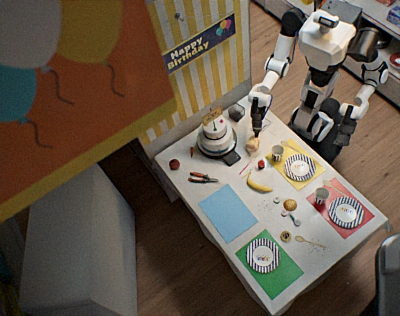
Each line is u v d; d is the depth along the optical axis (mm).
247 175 2277
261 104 2136
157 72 308
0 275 2672
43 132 281
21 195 312
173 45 1916
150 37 280
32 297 1934
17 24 217
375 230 2044
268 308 1888
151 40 283
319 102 2413
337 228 2045
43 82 253
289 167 2264
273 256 2009
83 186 2232
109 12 247
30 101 257
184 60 1988
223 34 2032
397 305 1495
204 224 2154
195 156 2392
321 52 2038
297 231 2067
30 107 260
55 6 223
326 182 2186
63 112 280
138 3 255
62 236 2086
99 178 2361
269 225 2102
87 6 235
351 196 2127
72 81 266
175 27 1845
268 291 1924
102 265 2157
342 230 2036
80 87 273
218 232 2117
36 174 306
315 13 1931
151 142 2356
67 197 2208
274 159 2281
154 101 330
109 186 2531
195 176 2318
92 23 245
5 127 259
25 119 264
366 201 2107
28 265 2024
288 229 2078
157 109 339
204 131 2232
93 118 301
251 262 1998
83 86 274
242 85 2527
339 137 2159
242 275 1987
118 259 2456
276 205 2157
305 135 2859
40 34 229
